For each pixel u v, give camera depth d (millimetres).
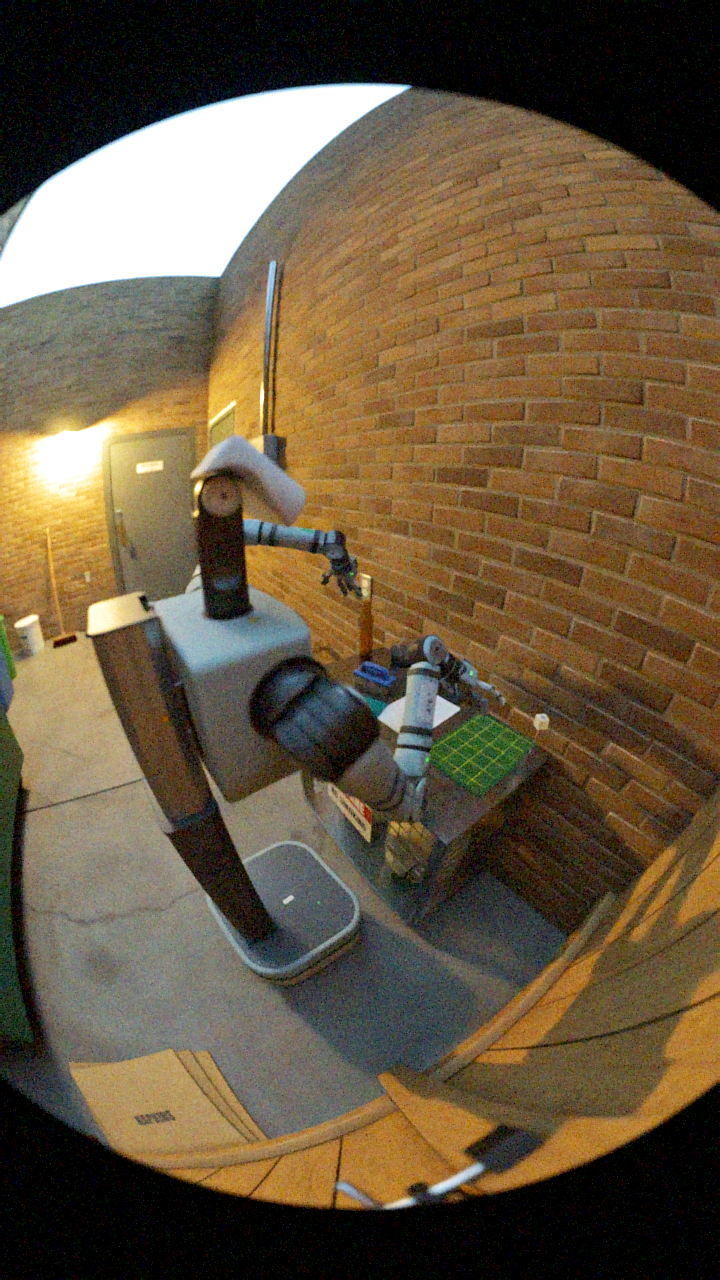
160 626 411
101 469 2783
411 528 1196
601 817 790
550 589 823
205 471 352
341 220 818
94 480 2786
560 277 429
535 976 755
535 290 504
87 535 2980
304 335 1368
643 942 318
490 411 791
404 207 579
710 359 272
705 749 520
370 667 1209
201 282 2247
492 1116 84
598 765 787
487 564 973
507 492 847
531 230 379
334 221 849
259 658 407
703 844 374
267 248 1383
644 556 591
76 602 3160
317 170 661
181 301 2279
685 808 561
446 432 939
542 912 1013
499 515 892
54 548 2777
